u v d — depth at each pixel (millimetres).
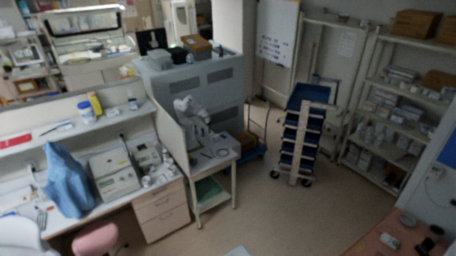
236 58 3176
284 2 3528
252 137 3427
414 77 2586
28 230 1256
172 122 2017
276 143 3840
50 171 1597
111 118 2080
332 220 2699
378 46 2901
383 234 1589
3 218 1283
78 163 1951
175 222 2490
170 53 2922
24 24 4869
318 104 2409
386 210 2791
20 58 4138
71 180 1666
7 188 2046
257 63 4624
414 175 1672
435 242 1562
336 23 2772
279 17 3698
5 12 4927
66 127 1930
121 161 2021
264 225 2665
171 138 2219
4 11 4913
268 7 3814
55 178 1609
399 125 2622
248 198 2971
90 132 2239
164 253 2422
